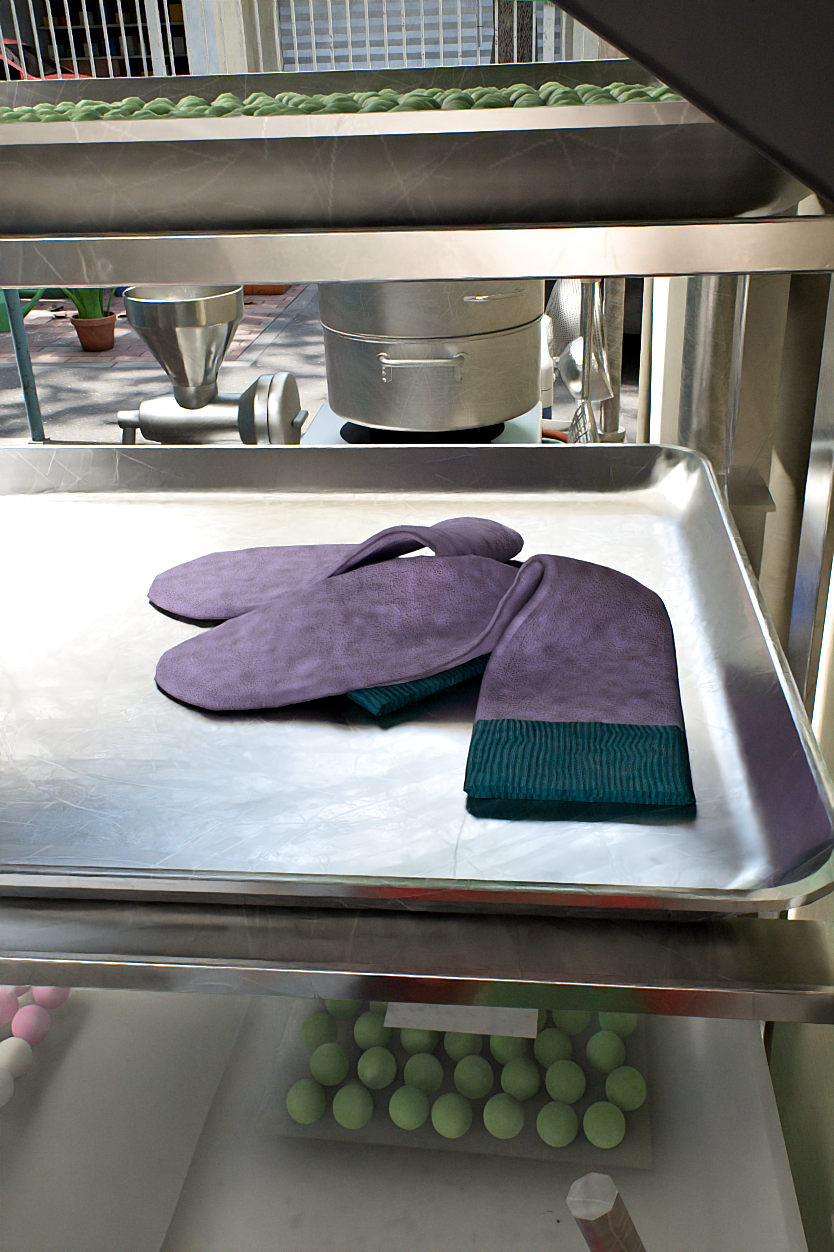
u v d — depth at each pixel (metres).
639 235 0.238
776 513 0.907
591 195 0.260
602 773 0.416
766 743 0.416
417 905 0.351
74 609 0.569
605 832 0.395
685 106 0.238
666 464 0.673
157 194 0.268
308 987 0.337
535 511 0.663
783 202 0.267
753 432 0.682
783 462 0.888
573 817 0.403
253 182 0.263
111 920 0.367
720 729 0.447
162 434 1.398
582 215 0.266
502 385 1.630
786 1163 0.481
